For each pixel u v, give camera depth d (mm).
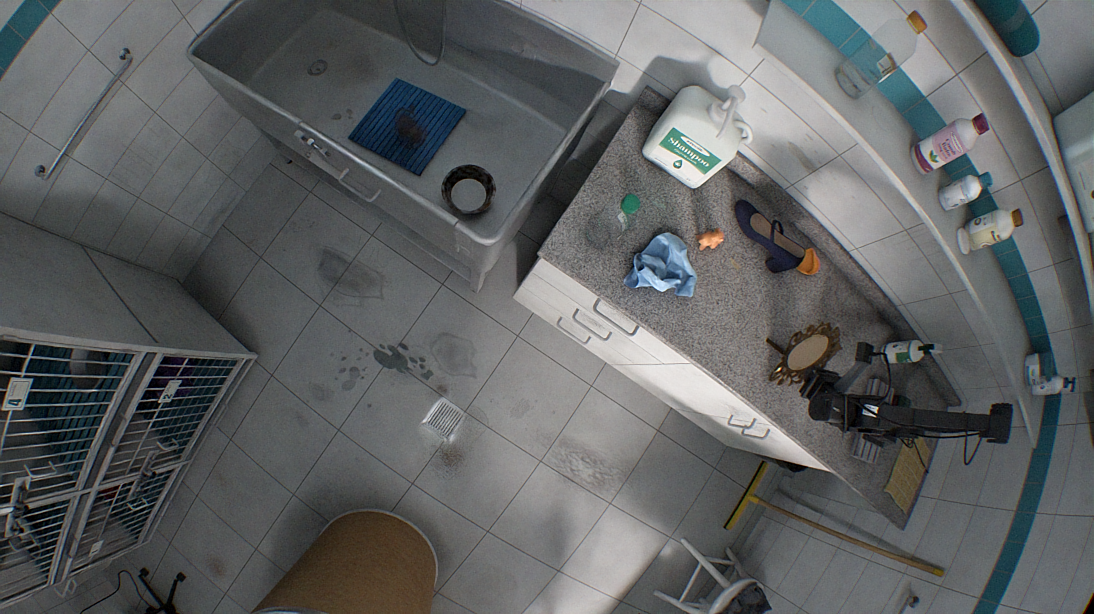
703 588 1585
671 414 1770
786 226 1003
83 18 700
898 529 829
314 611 822
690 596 1578
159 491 1485
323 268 1889
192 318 1487
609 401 1784
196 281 1872
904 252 741
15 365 953
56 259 882
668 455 1733
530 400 1785
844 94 506
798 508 1446
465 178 1373
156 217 1477
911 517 801
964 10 163
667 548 1640
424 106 1413
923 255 686
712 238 942
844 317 953
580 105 1243
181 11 1004
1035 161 242
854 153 684
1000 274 449
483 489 1708
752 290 967
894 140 494
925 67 388
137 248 1456
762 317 953
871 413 507
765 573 1350
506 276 1888
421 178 1374
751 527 1645
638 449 1740
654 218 1000
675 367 1146
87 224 1140
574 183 1732
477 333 1839
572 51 1038
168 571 1563
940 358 830
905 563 678
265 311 1848
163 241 1591
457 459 1734
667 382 1349
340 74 1460
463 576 1624
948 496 677
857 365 617
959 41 284
